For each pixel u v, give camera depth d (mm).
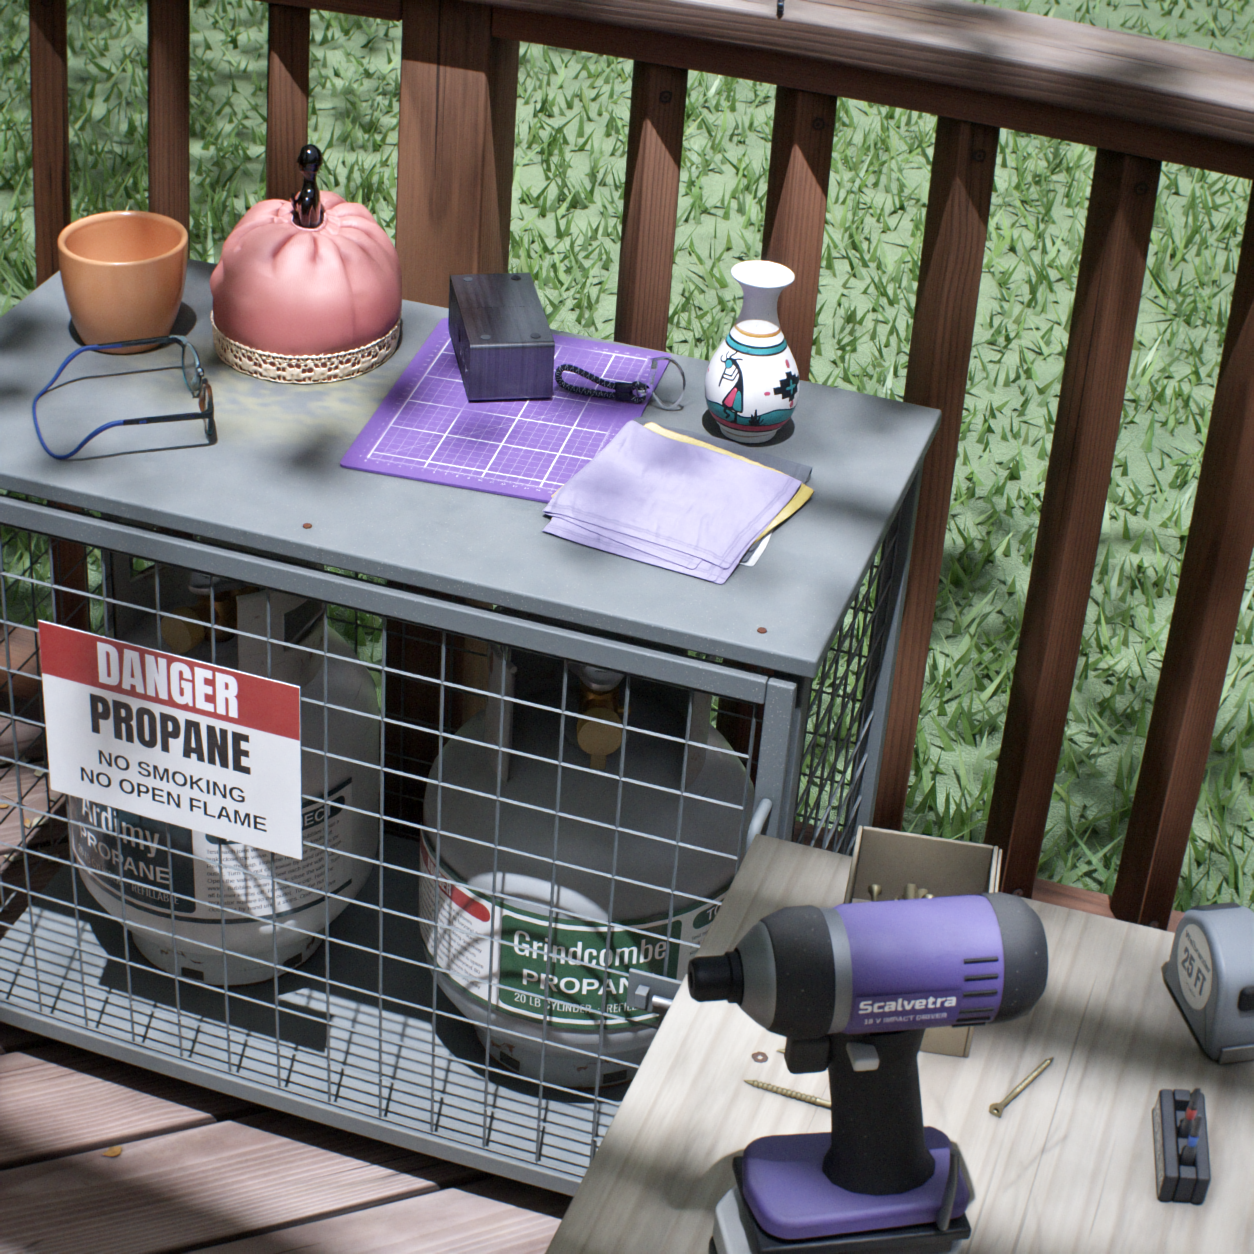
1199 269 5827
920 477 2345
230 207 5700
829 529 2120
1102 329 2297
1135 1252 1299
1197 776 2510
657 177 2371
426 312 2417
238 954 2308
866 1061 1164
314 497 2111
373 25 6835
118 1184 2353
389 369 2313
